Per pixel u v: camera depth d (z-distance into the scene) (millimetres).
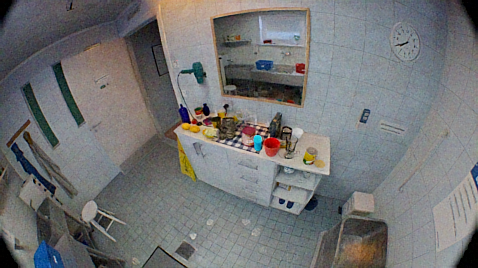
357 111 801
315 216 1279
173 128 2965
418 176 452
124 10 1088
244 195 1459
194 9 878
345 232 870
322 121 990
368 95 700
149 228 1273
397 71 493
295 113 1068
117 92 1630
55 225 389
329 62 734
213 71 1181
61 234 390
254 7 724
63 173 1022
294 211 1300
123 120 1821
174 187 1781
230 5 770
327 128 999
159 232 1248
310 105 970
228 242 1183
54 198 672
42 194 481
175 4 894
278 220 1329
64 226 517
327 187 1352
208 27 943
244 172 1174
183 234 1254
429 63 290
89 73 1157
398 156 738
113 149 1720
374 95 674
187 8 890
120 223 1258
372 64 582
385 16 358
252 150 1008
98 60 1216
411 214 384
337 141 1012
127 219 1326
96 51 1141
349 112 839
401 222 448
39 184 490
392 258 320
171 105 2892
